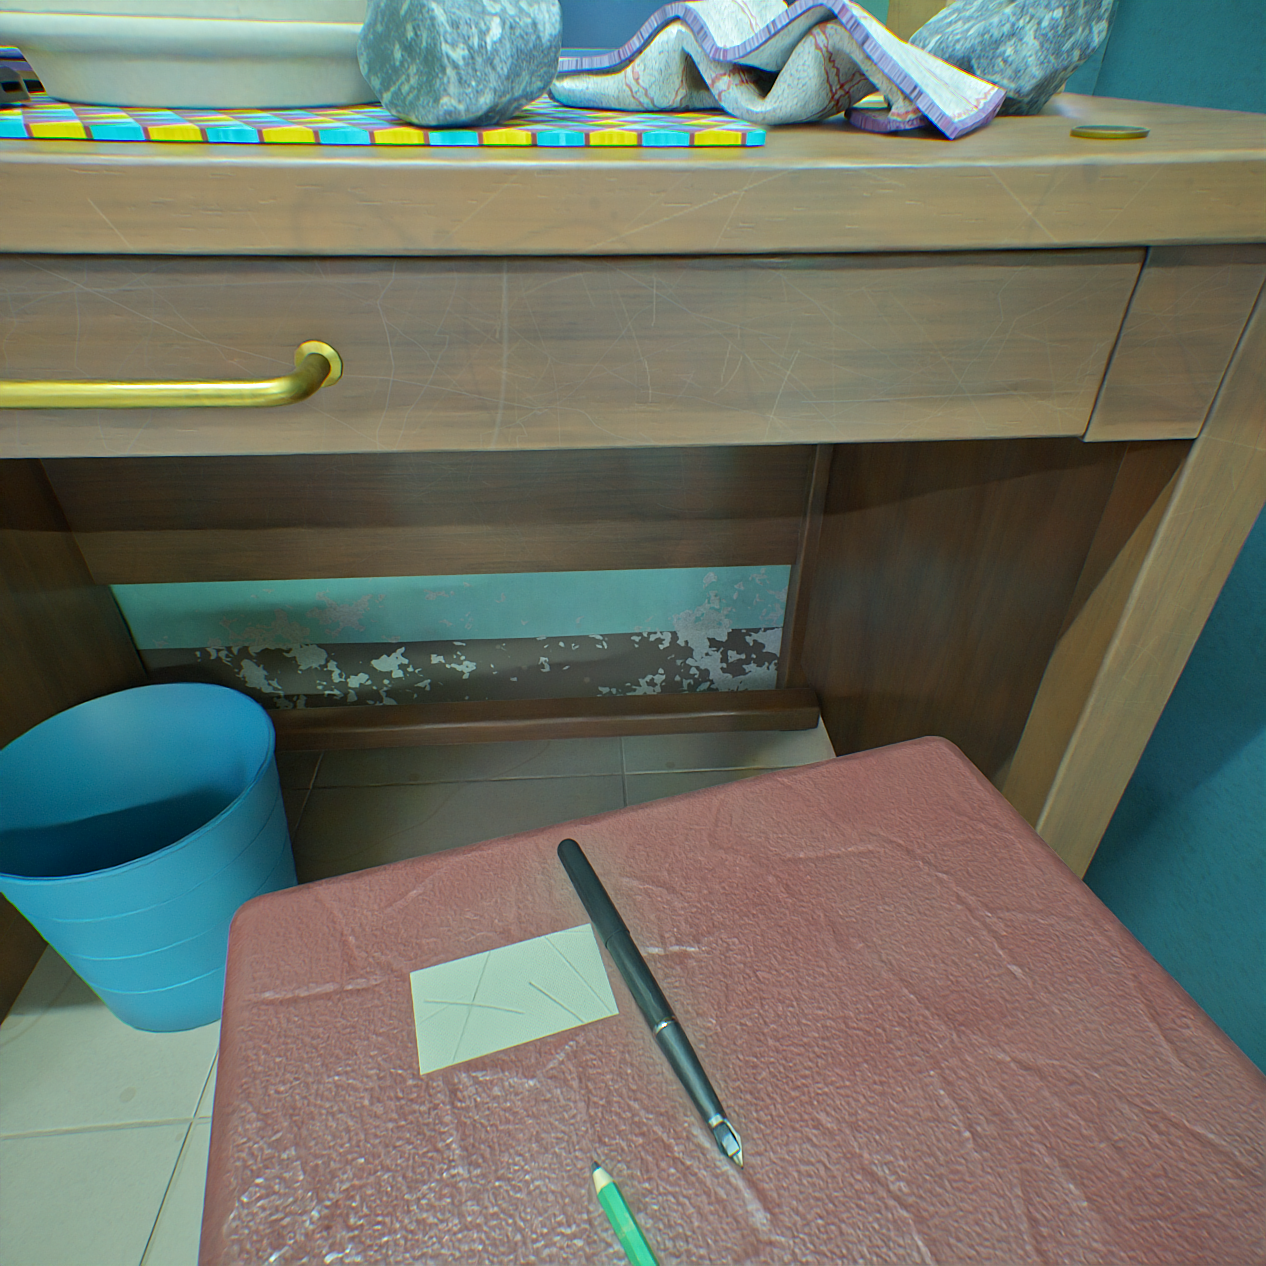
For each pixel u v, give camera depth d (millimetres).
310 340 308
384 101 295
